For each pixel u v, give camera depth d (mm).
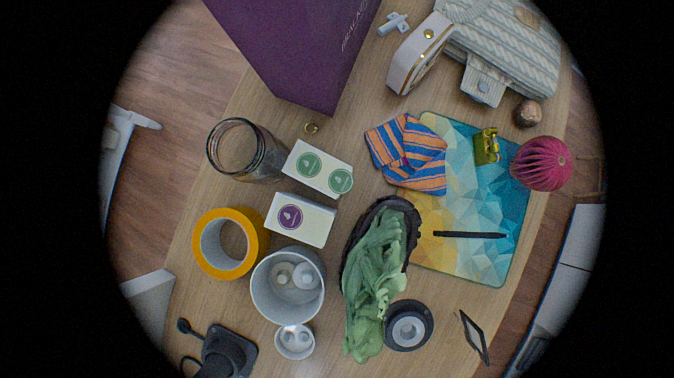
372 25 390
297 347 353
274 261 361
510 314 1250
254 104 380
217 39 1347
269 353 356
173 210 1282
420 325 342
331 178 297
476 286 364
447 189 371
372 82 383
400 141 370
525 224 370
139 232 1273
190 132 1310
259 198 371
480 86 350
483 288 363
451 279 364
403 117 374
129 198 1285
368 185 373
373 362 356
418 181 347
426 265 363
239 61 1337
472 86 353
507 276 364
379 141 366
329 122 379
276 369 354
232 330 358
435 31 278
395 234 271
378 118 379
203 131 1310
